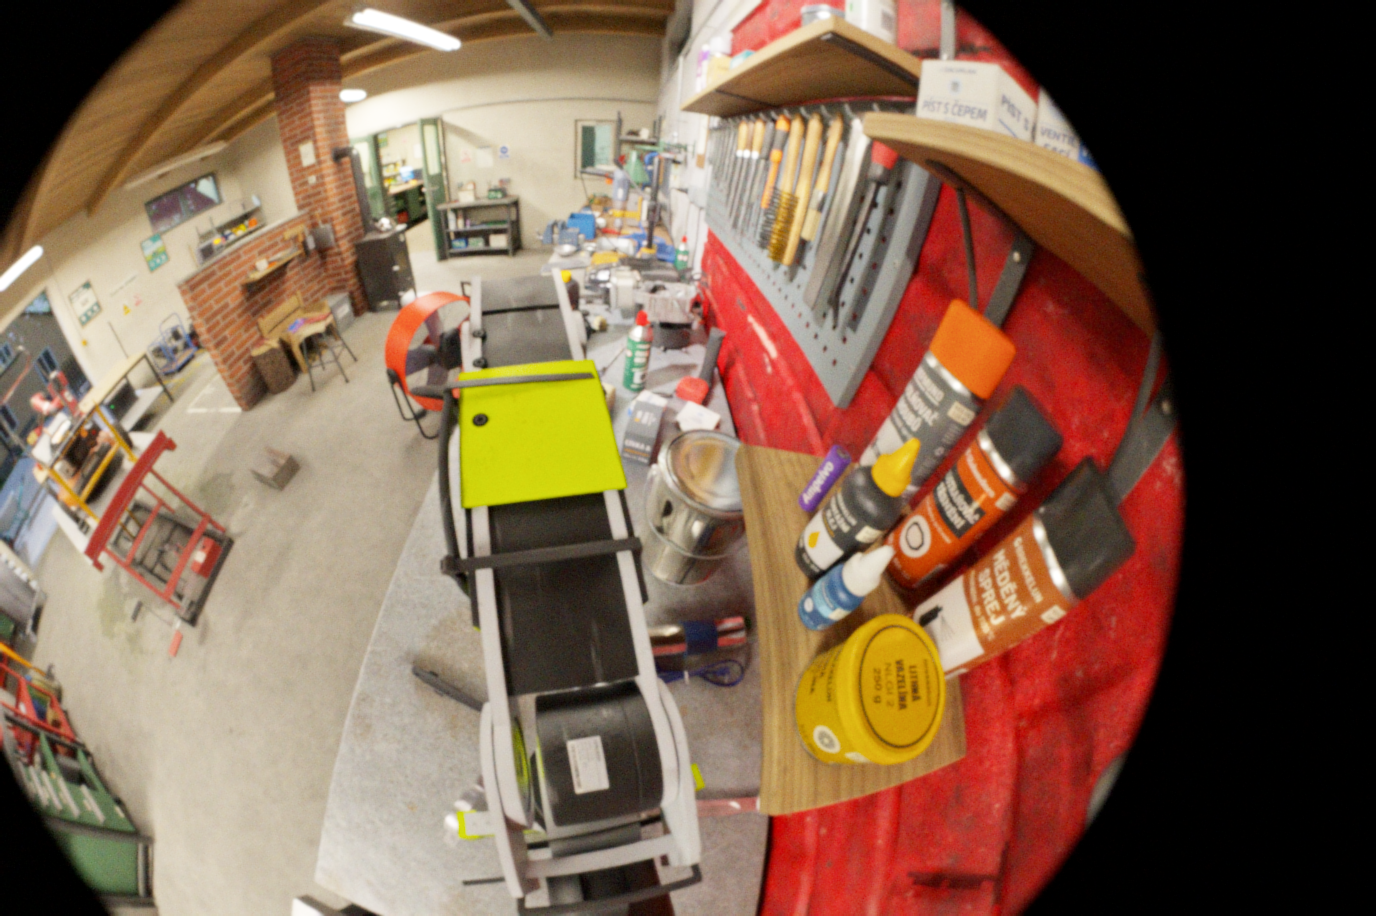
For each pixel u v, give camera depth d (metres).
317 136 1.779
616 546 0.141
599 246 1.781
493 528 0.147
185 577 1.446
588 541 0.147
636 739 0.106
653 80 2.513
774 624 0.218
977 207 0.117
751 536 0.276
